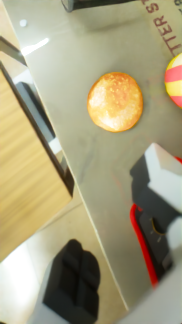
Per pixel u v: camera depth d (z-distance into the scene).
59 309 0.068
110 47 0.243
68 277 0.072
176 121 0.219
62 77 0.229
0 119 0.325
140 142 0.211
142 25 0.253
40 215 0.288
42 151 0.313
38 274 0.815
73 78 0.229
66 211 0.882
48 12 0.254
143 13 0.259
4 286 0.799
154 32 0.251
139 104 0.205
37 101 0.868
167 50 0.244
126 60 0.238
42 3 0.257
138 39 0.247
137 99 0.206
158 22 0.256
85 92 0.225
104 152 0.207
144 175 0.068
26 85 0.859
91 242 0.853
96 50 0.241
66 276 0.072
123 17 0.256
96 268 0.081
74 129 0.212
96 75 0.231
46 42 0.241
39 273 0.816
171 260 0.117
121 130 0.201
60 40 0.243
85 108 0.219
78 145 0.208
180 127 0.217
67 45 0.241
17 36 0.242
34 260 0.828
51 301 0.069
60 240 0.851
